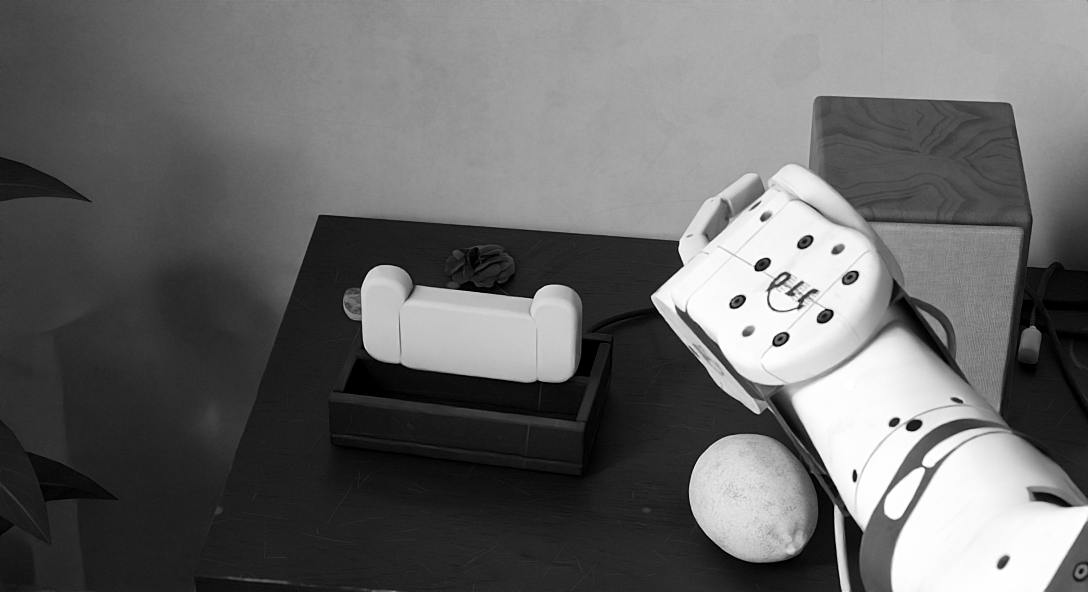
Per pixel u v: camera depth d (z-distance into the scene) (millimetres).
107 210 2101
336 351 1890
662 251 1997
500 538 1724
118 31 2009
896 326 1188
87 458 2244
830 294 1185
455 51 1984
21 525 1731
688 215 2039
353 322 1919
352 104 2020
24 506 1741
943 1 1913
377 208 2070
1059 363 1885
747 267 1229
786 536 1665
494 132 2019
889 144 1719
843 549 1230
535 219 2058
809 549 1717
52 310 2162
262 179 2068
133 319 2157
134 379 2191
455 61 1989
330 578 1690
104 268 2133
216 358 2169
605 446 1804
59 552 2306
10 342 2186
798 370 1177
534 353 1773
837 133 1730
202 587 1697
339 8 1976
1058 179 1982
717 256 1247
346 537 1723
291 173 2061
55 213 2109
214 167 2067
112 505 2269
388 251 1994
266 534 1725
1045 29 1915
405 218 2072
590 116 2001
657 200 2035
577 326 1758
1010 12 1911
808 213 1232
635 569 1700
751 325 1201
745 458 1678
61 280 2144
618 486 1768
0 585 2332
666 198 2033
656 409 1838
